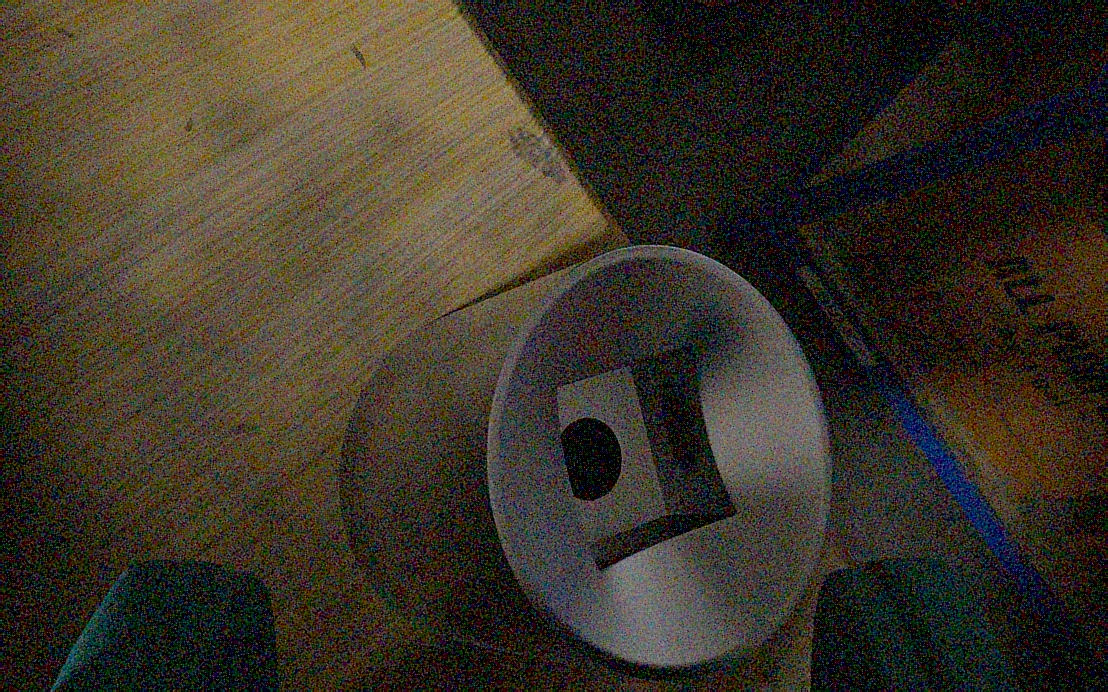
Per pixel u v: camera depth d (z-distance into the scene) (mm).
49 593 117
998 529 1195
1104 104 874
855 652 80
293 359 140
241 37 153
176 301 136
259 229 144
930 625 80
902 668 76
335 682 128
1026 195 1027
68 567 119
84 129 138
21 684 113
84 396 127
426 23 168
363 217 151
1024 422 1148
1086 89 895
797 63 1459
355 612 132
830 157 1266
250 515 131
